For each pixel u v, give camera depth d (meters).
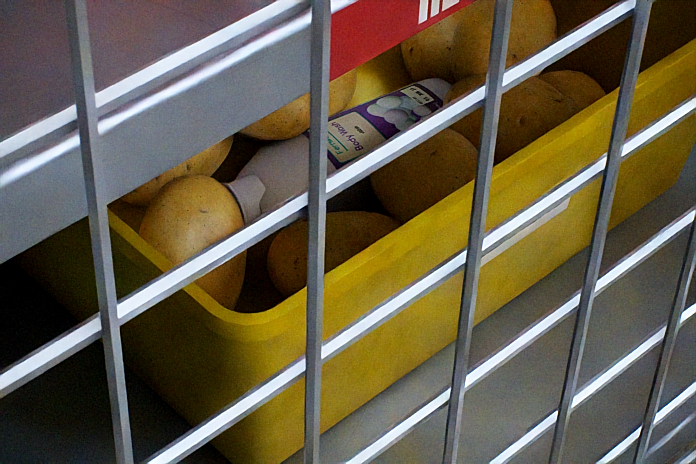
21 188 0.425
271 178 1.012
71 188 0.439
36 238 0.440
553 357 0.967
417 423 0.401
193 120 0.460
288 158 1.020
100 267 0.272
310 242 0.316
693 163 1.100
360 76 1.152
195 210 0.936
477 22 1.066
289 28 0.470
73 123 0.252
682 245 1.041
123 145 0.445
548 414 0.467
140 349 0.905
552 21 1.091
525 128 0.964
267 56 0.468
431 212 0.822
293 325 0.779
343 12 0.482
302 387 0.851
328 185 0.315
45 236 0.442
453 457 0.419
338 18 0.482
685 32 1.038
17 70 0.451
